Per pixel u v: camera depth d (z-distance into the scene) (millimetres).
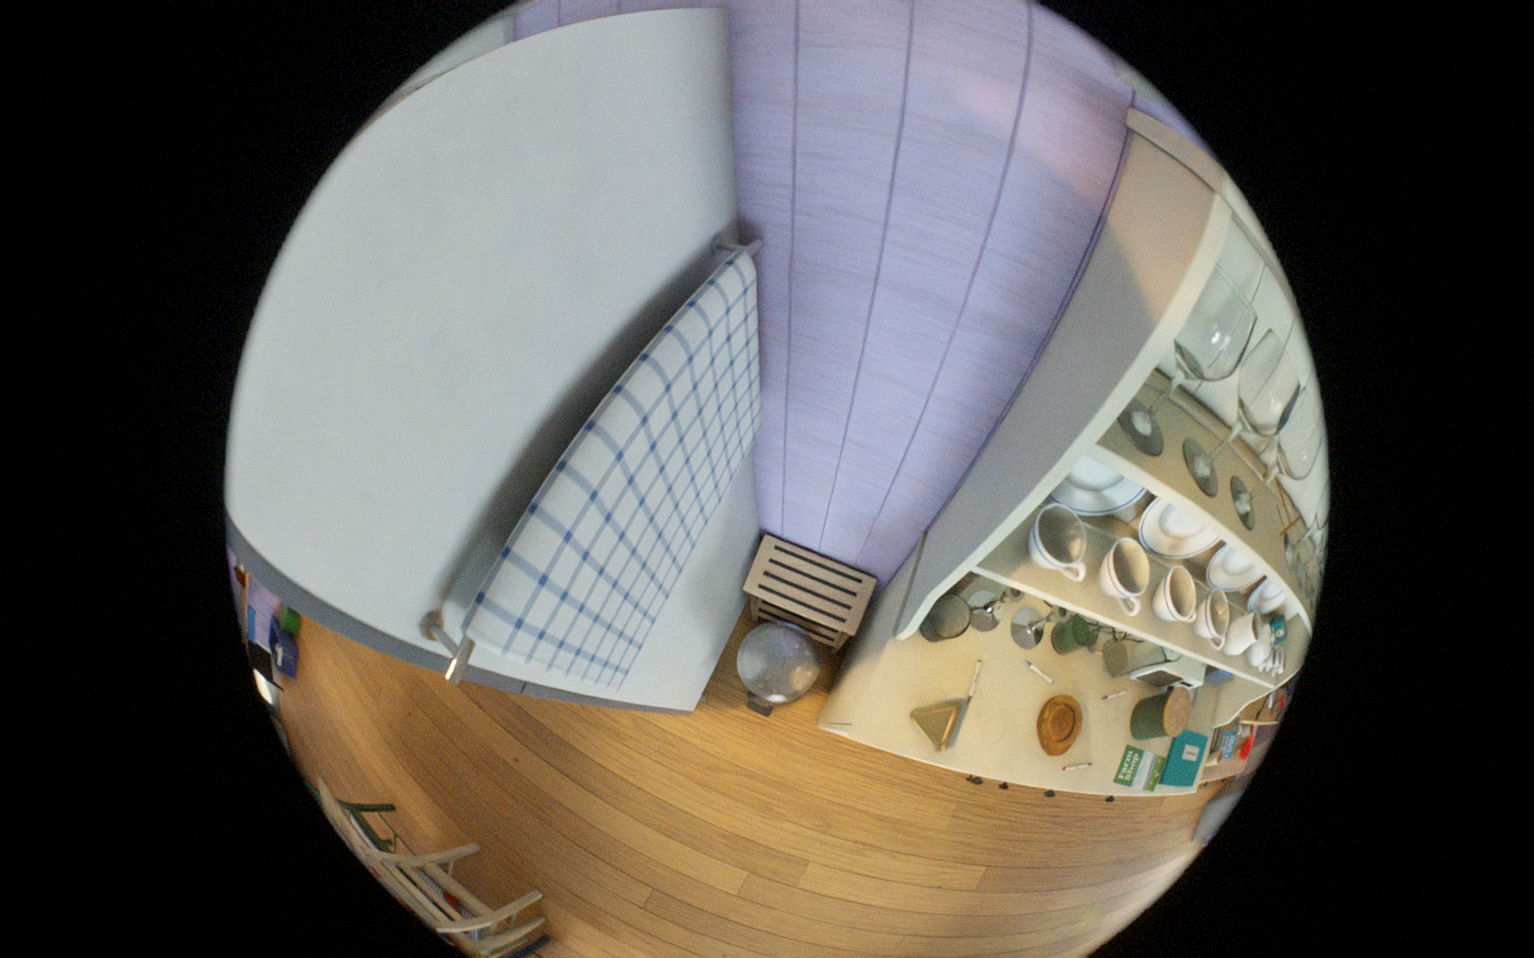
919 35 200
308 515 128
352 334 131
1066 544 524
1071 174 258
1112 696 695
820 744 1453
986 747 684
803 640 1286
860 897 1117
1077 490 550
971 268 417
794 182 416
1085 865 1010
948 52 206
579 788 1321
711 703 1527
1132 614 452
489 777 1287
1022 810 1245
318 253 77
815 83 292
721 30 238
